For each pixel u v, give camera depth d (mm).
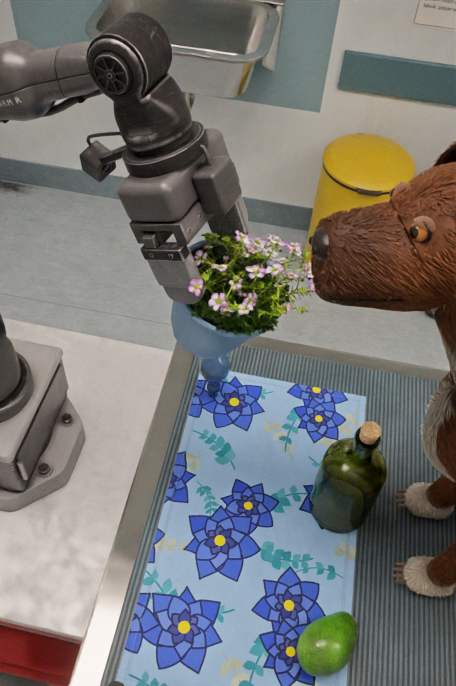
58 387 1048
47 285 2247
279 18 1840
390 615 779
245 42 1861
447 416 587
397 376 1006
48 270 2293
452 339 498
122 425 1149
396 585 802
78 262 2325
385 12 1832
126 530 833
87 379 1208
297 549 824
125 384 1205
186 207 500
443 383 606
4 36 2118
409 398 981
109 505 1054
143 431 1144
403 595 795
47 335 1269
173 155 483
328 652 694
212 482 877
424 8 1802
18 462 941
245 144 2255
